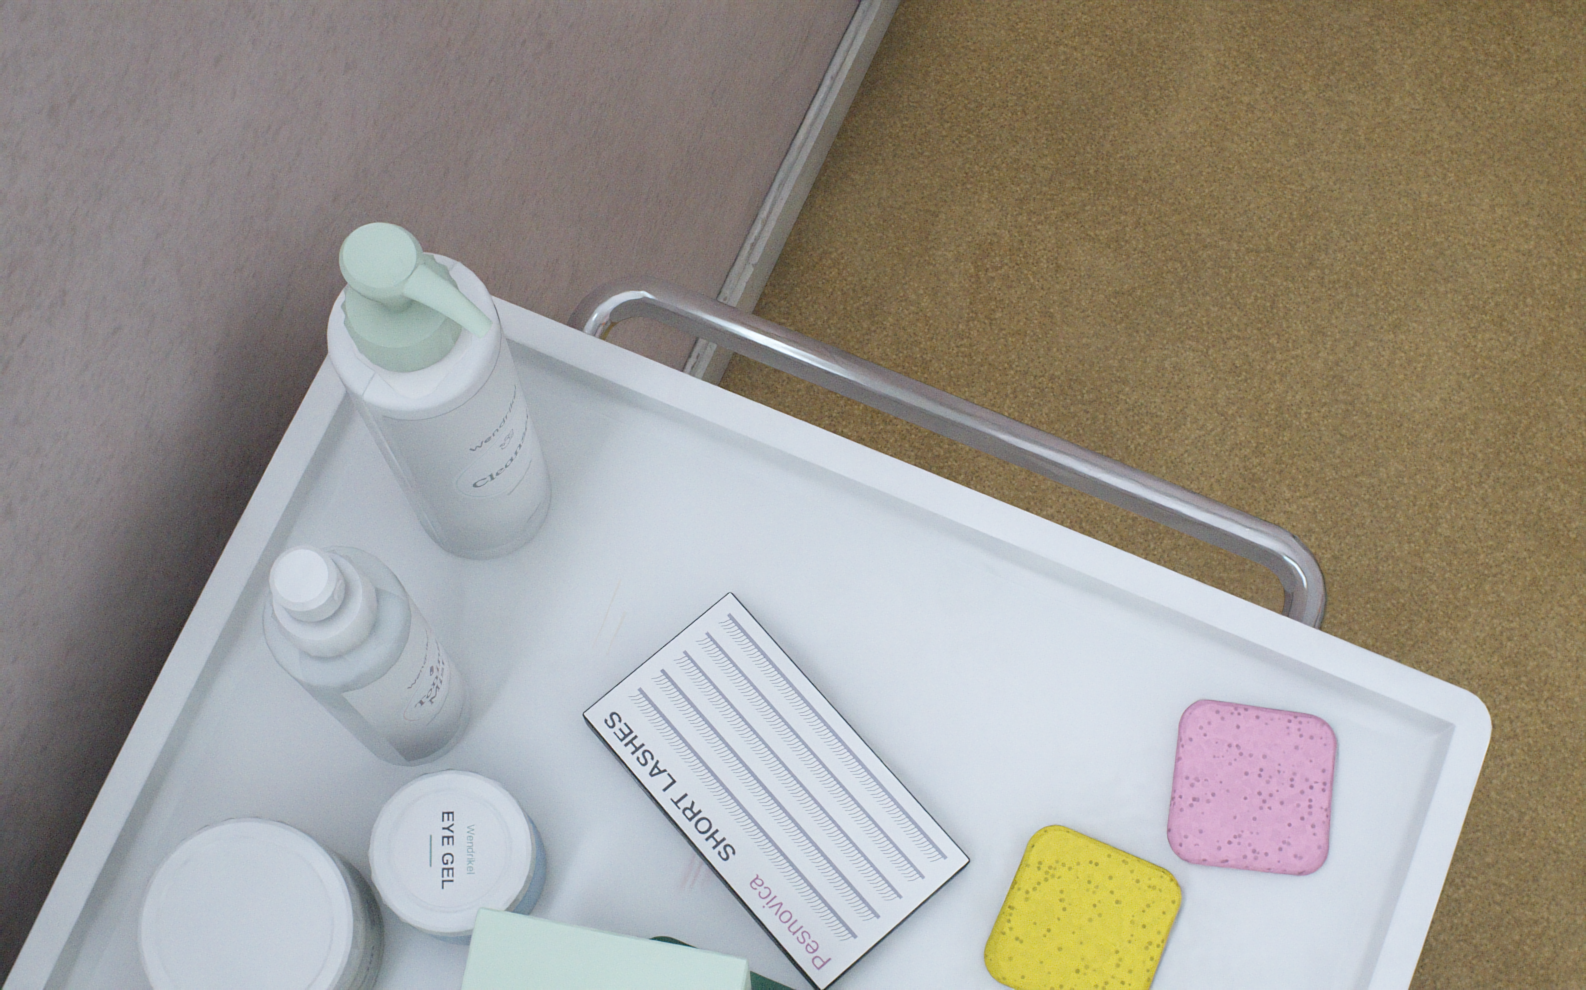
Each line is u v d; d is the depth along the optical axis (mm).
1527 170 1616
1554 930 1414
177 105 554
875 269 1575
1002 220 1591
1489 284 1581
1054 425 1535
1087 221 1592
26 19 461
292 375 723
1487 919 1417
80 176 517
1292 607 689
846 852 604
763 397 1538
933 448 1527
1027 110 1623
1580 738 1461
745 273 1489
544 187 937
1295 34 1653
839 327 1558
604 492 657
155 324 596
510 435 567
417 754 608
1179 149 1615
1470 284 1581
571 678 637
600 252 1088
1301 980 610
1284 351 1559
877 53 1638
